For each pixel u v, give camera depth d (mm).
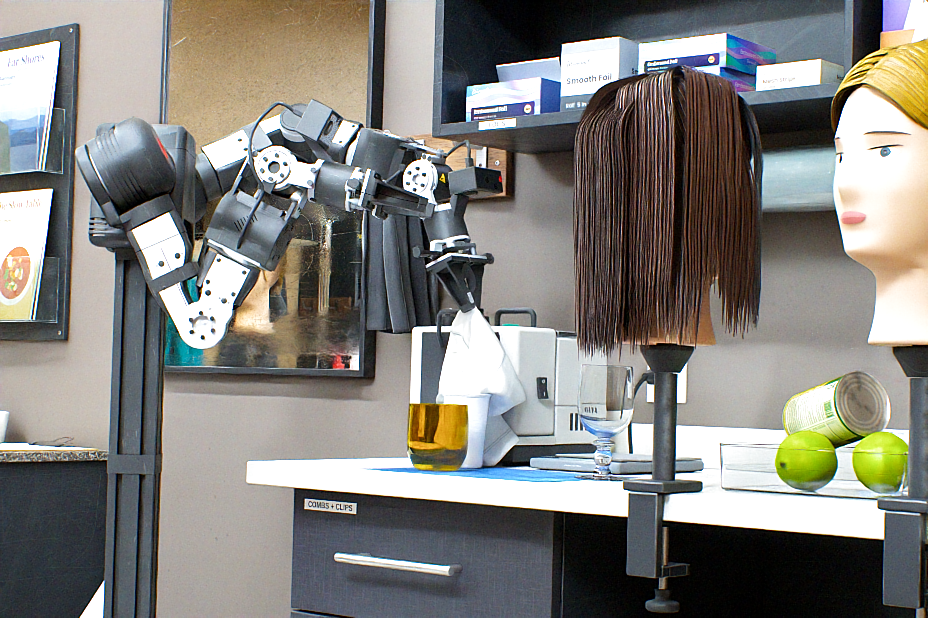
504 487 2029
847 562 2324
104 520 3424
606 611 2135
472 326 2368
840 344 2373
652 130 1830
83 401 3511
